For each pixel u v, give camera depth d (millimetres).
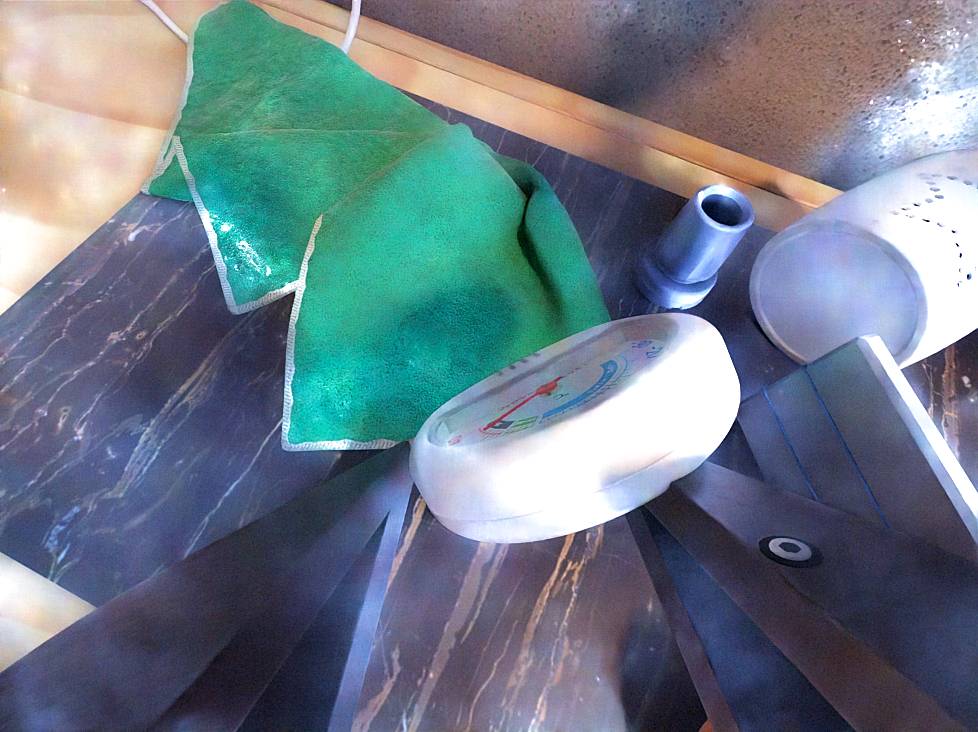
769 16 242
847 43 238
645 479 67
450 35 325
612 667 160
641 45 279
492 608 165
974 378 225
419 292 215
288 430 182
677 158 281
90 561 161
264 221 219
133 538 166
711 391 72
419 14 322
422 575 168
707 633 67
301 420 183
